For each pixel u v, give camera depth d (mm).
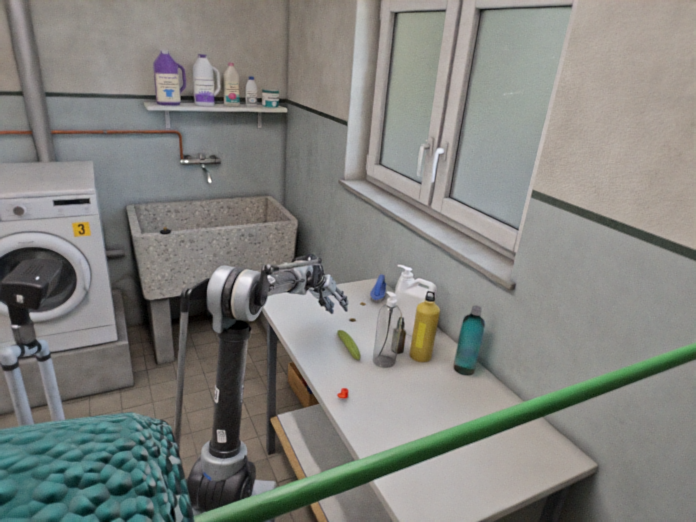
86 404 2520
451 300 1790
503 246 1693
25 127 2506
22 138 2519
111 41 2523
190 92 2796
